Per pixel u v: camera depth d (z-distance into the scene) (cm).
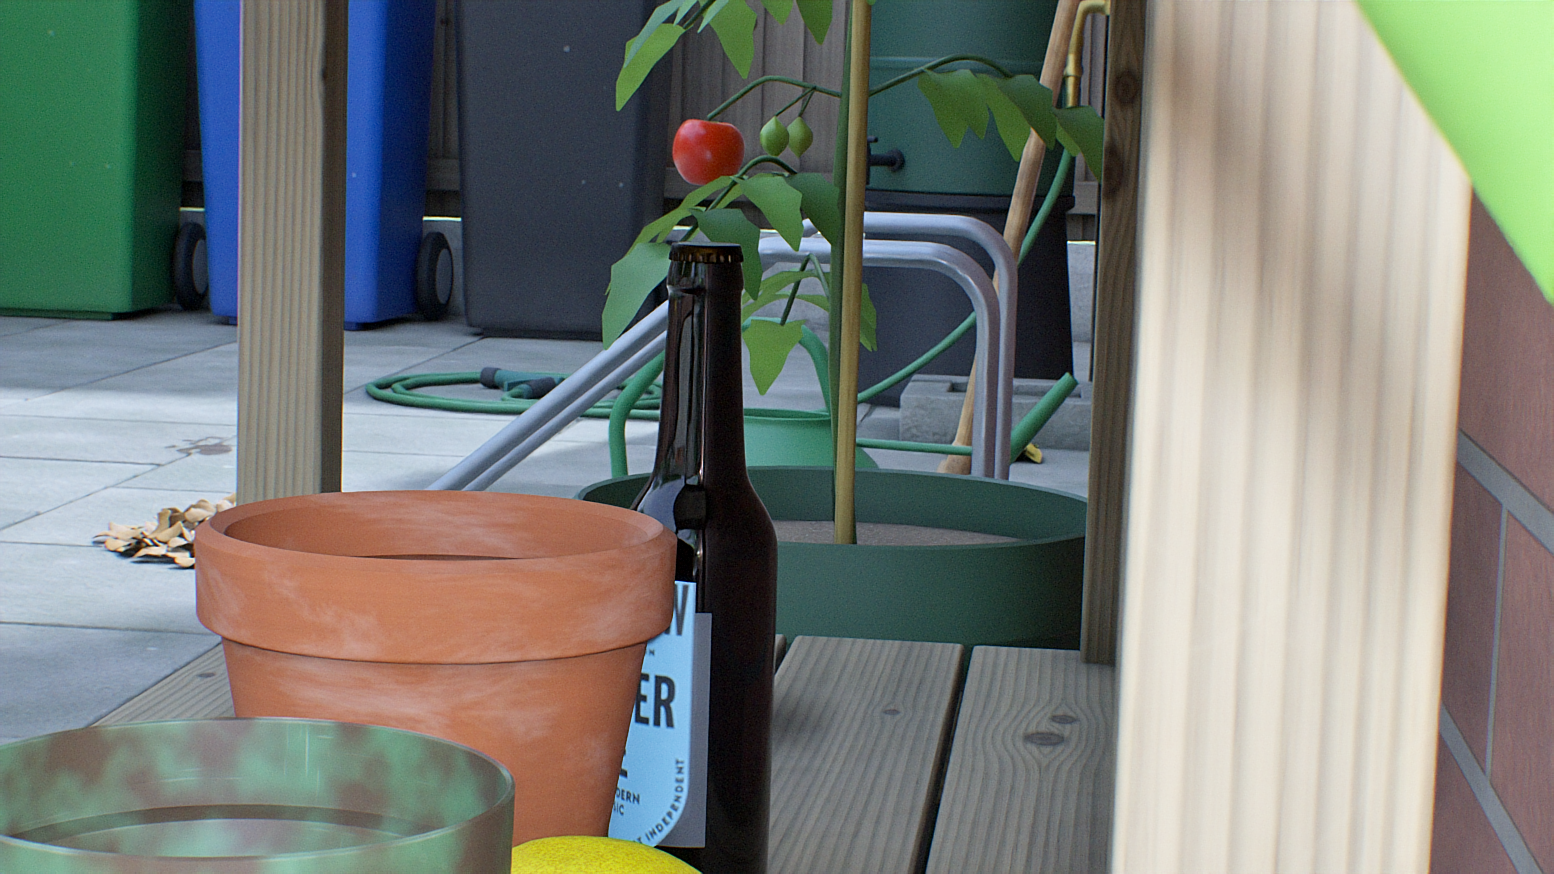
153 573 303.5
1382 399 39.1
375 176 592.3
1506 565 66.6
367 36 586.0
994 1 474.3
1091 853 105.1
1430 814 39.8
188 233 629.8
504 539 94.7
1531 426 63.8
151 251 615.3
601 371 210.1
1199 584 39.6
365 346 568.0
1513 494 66.0
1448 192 38.6
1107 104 137.3
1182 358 39.3
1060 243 490.6
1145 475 39.6
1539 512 62.2
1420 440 39.1
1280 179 38.9
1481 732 69.3
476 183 588.1
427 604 80.9
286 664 83.1
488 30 582.1
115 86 593.9
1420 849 39.8
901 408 438.8
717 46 637.6
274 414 143.6
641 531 90.2
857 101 164.3
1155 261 39.2
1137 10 136.5
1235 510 39.5
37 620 275.8
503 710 82.9
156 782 69.3
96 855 57.4
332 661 82.3
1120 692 40.2
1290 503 39.4
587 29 580.5
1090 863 103.8
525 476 387.6
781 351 187.7
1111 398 138.8
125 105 595.0
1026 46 476.9
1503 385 68.3
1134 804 40.1
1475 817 69.7
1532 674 62.2
